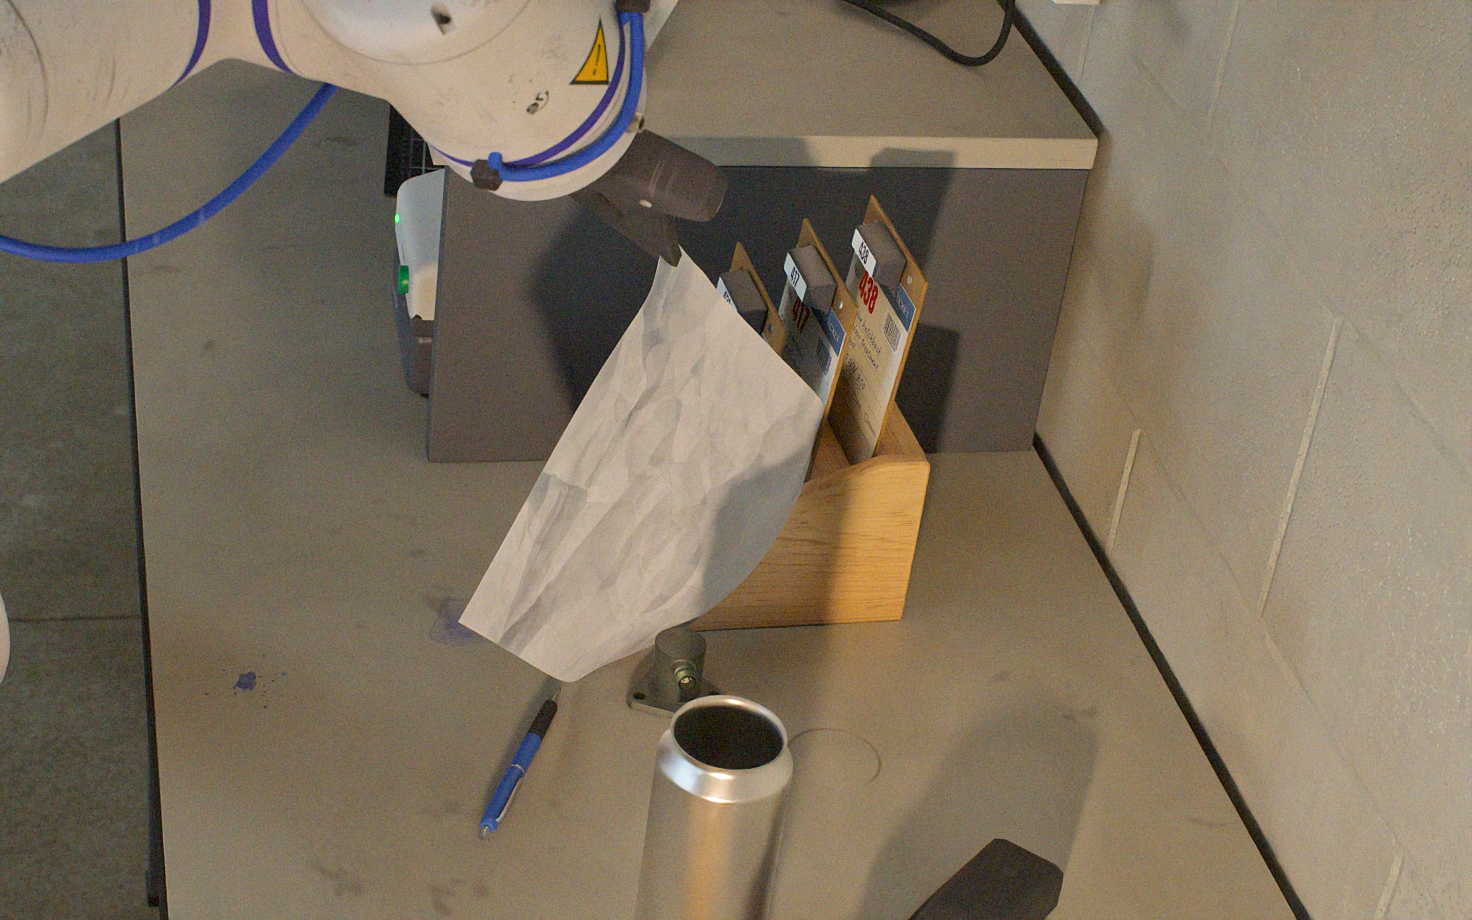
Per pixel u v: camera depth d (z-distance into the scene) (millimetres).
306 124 1102
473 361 1708
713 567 1527
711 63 1742
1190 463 1608
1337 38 1408
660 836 1281
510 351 1709
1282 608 1488
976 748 1550
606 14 1093
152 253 1942
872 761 1531
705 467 1467
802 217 1695
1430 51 1311
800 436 1512
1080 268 1776
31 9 953
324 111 2167
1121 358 1710
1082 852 1481
